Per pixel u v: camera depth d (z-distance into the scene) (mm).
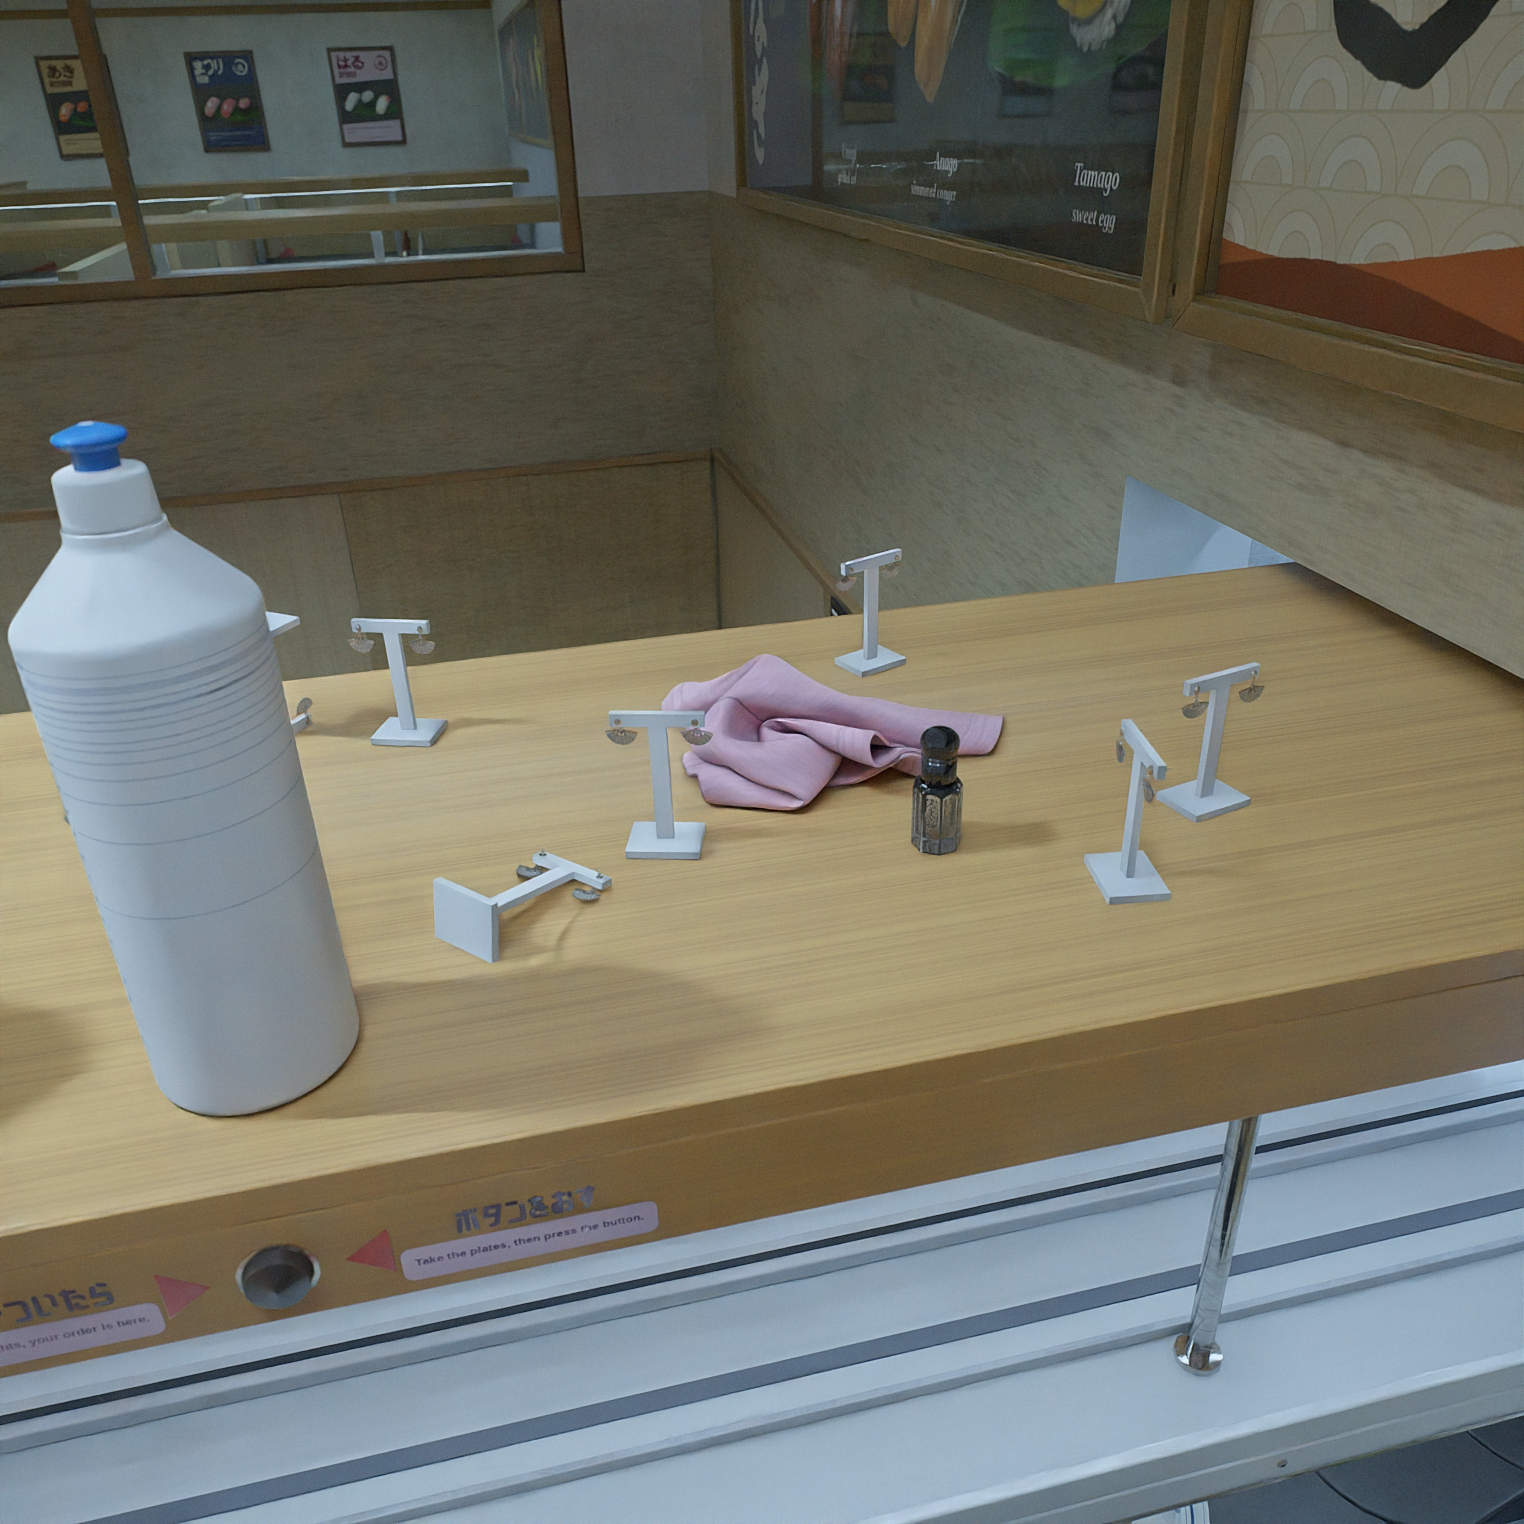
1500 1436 877
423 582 3132
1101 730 788
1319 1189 786
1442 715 790
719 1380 681
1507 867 637
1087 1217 773
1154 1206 779
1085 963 579
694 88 2786
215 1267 489
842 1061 526
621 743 660
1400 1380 646
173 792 438
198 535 2958
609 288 2935
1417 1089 861
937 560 1759
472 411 2990
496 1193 505
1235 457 1042
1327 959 576
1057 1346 685
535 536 3144
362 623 778
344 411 2925
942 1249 755
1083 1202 769
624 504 3159
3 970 603
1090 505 1299
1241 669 671
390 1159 486
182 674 424
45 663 414
